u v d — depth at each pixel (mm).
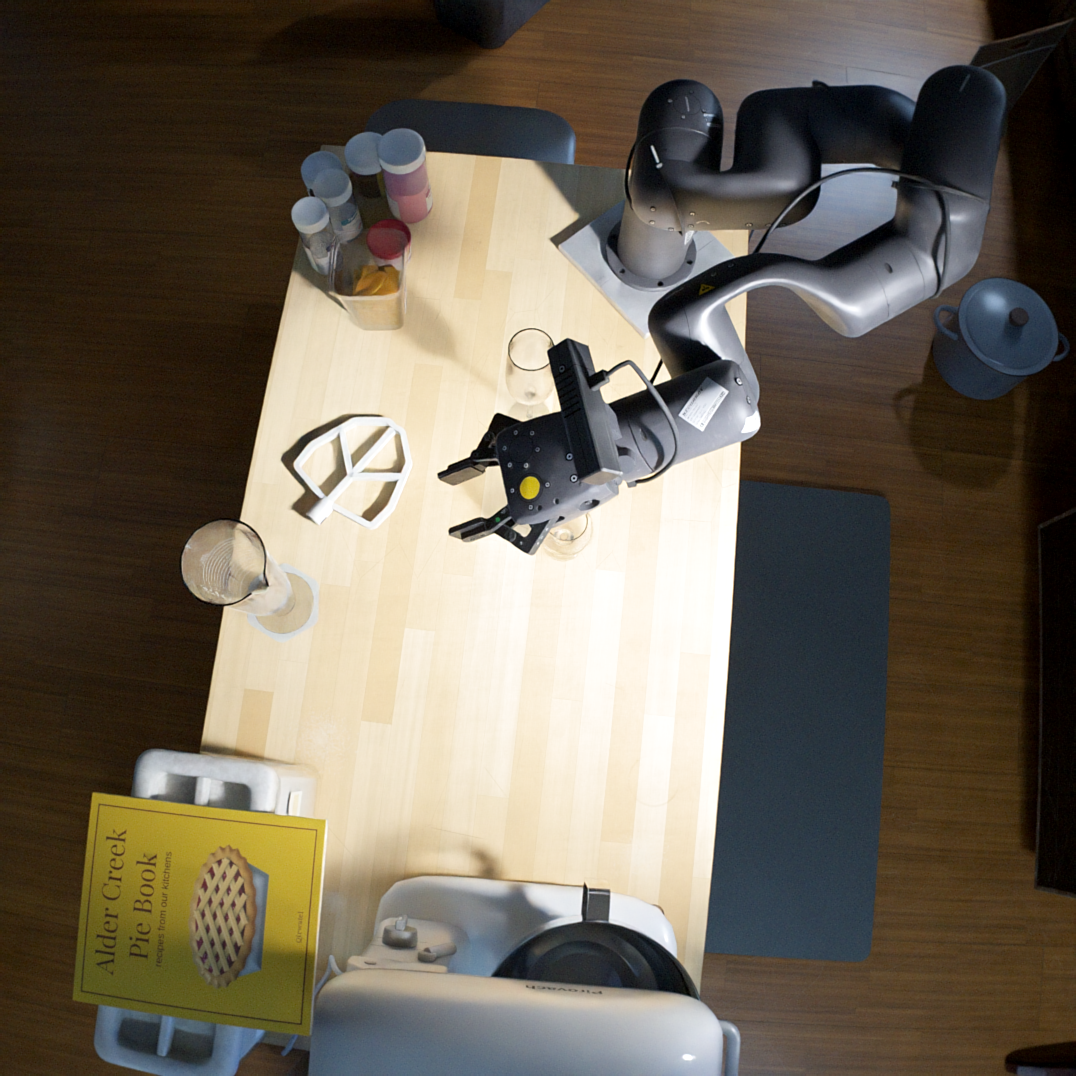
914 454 2169
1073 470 2160
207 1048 814
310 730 1112
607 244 1249
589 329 1244
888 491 2146
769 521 2109
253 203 2345
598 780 1097
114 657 2048
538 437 862
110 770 1983
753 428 791
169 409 2200
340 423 1211
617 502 1184
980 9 2533
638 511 1181
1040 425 2189
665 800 1091
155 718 2014
